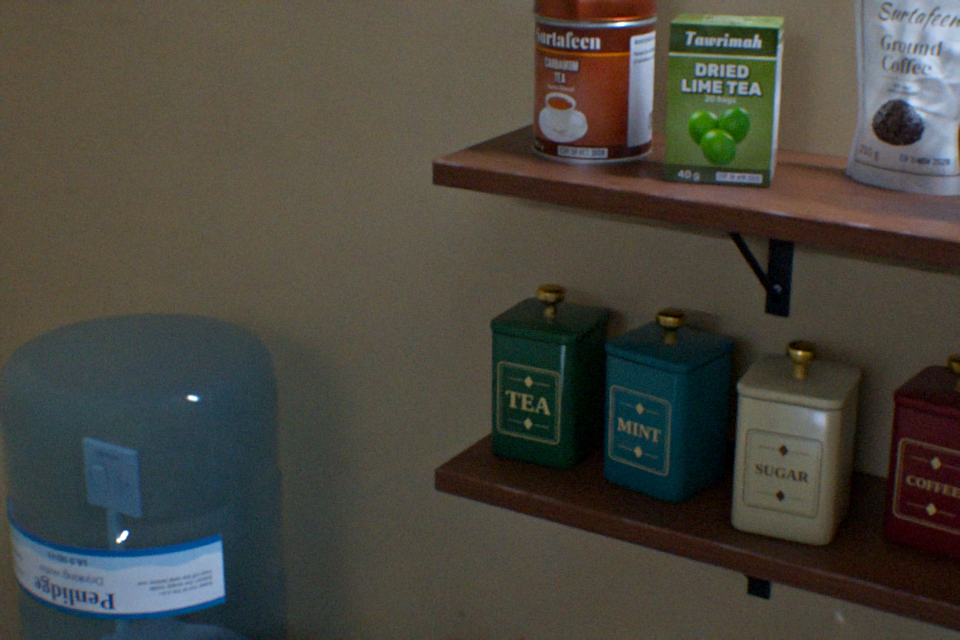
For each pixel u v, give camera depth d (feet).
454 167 4.370
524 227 5.091
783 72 4.495
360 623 5.958
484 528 5.520
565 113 4.329
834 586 4.114
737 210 3.963
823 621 4.919
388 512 5.731
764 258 4.684
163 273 5.989
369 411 5.646
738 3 4.508
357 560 5.877
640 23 4.268
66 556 4.899
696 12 4.581
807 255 4.610
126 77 5.811
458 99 5.087
